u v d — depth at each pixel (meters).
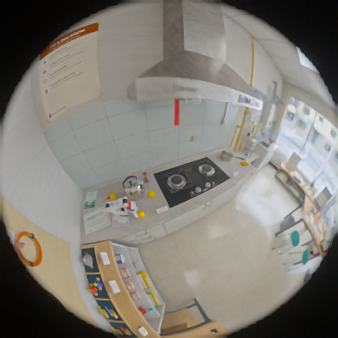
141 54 0.381
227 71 0.355
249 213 1.454
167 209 0.774
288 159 1.643
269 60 0.498
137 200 0.841
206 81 0.283
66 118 0.420
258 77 0.767
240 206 1.587
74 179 0.732
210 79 0.293
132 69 0.445
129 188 0.776
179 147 1.092
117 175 0.965
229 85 0.332
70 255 0.292
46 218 0.265
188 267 0.952
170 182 0.978
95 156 0.731
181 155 1.184
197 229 1.370
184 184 0.956
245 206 1.572
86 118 0.515
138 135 0.808
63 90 0.284
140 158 0.967
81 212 0.695
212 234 1.288
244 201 1.653
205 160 1.223
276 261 0.623
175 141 1.017
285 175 1.754
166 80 0.241
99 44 0.189
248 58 0.525
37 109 0.203
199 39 0.230
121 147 0.805
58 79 0.199
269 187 1.823
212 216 1.510
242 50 0.438
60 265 0.157
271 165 2.427
